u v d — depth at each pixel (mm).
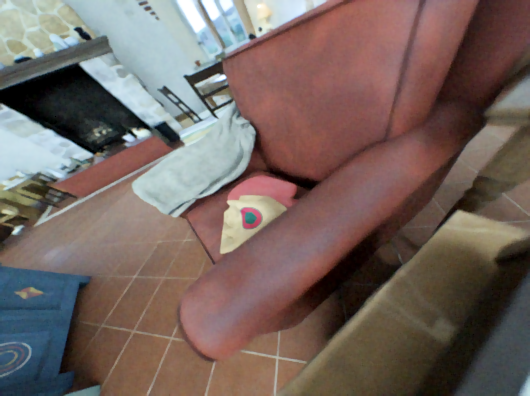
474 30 275
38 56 2281
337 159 471
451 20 227
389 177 302
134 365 731
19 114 2375
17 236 2330
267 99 506
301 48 339
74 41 2214
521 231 238
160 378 669
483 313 155
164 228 1388
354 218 283
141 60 3410
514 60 284
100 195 2479
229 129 694
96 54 2383
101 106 3246
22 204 2615
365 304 239
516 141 239
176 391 626
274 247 278
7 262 1845
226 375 614
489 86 316
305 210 308
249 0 3819
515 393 122
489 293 172
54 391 705
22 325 799
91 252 1471
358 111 342
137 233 1459
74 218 2155
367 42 264
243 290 254
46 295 967
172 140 3393
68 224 2075
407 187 307
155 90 3762
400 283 238
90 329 926
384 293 235
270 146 689
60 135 2759
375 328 213
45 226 2271
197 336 239
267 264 265
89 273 1273
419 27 225
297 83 394
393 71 269
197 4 3418
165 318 839
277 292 254
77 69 2738
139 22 3144
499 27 259
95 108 3215
